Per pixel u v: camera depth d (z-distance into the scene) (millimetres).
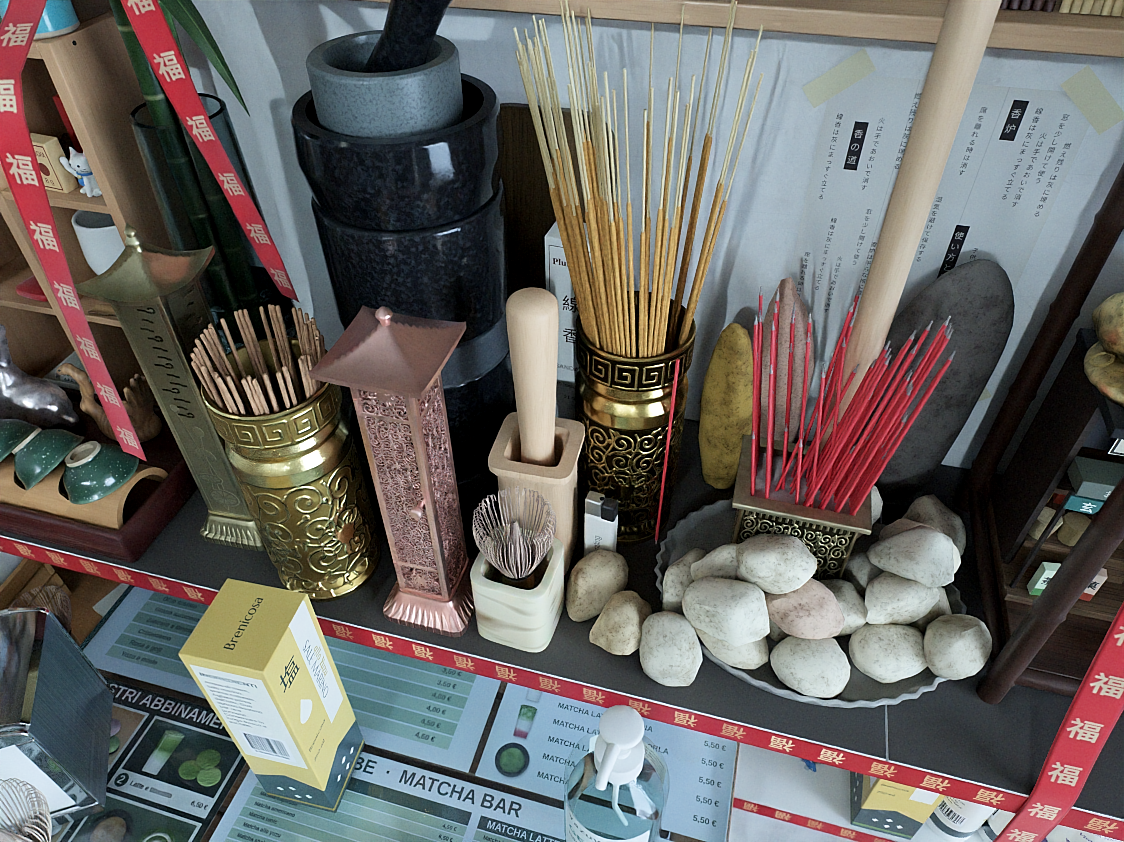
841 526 534
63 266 453
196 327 538
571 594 595
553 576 548
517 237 664
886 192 572
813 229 606
